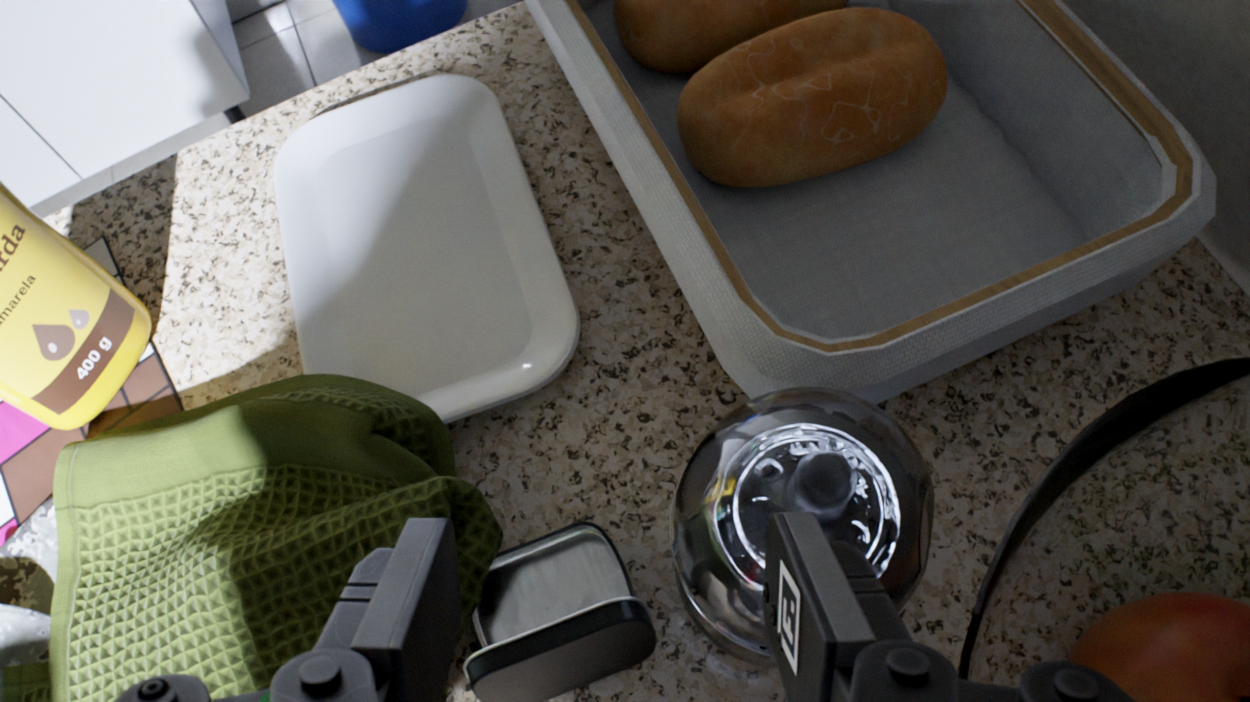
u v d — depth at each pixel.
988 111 0.367
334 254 0.367
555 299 0.337
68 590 0.302
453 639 0.129
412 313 0.348
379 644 0.097
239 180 0.402
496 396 0.317
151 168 0.414
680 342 0.337
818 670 0.098
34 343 0.296
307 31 1.575
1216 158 0.321
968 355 0.271
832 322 0.330
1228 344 0.312
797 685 0.109
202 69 1.223
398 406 0.305
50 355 0.305
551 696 0.268
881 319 0.328
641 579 0.296
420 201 0.375
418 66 0.424
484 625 0.293
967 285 0.331
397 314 0.349
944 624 0.278
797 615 0.109
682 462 0.315
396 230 0.369
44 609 0.306
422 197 0.376
